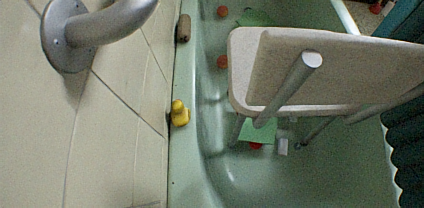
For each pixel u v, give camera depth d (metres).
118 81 0.261
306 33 0.178
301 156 0.852
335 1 0.747
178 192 0.456
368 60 0.193
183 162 0.488
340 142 0.716
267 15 1.235
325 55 0.192
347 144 0.670
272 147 0.878
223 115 0.956
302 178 0.797
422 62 0.184
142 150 0.334
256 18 1.200
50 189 0.122
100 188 0.194
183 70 0.607
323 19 0.831
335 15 0.734
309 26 0.971
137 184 0.297
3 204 0.076
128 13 0.148
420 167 0.330
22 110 0.105
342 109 0.466
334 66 0.209
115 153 0.239
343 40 0.175
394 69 0.205
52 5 0.125
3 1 0.082
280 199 0.713
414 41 0.355
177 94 0.572
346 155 0.662
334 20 0.746
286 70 0.222
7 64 0.092
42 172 0.117
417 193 0.326
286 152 0.827
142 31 0.355
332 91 0.269
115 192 0.226
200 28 0.806
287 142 0.848
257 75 0.236
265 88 0.264
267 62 0.208
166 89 0.526
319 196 0.667
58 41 0.136
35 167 0.111
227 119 0.946
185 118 0.510
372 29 1.361
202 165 0.511
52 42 0.130
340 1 0.747
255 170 0.838
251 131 0.843
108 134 0.227
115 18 0.144
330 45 0.178
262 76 0.235
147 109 0.375
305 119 0.928
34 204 0.102
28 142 0.108
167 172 0.485
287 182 0.794
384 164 0.461
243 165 0.850
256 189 0.782
